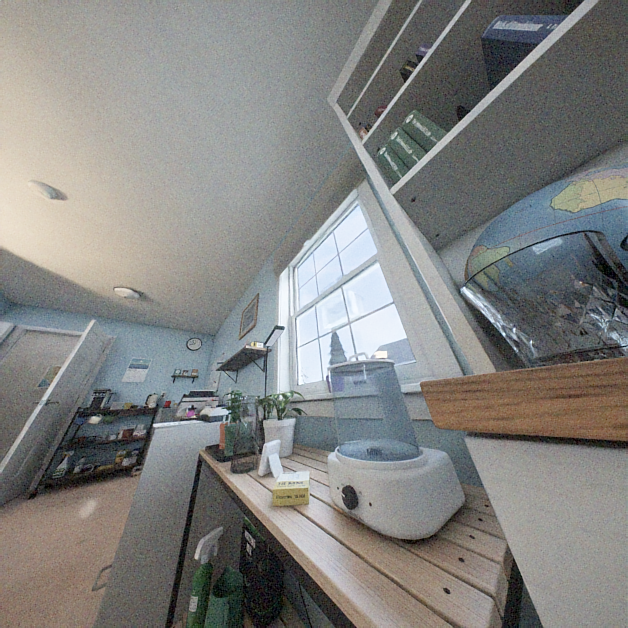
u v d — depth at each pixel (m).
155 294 2.570
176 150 1.161
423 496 0.231
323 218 1.132
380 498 0.233
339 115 0.692
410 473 0.241
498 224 0.256
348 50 0.865
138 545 0.626
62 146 1.114
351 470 0.274
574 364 0.068
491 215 0.425
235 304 2.947
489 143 0.301
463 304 0.291
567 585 0.064
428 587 0.163
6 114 0.985
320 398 0.728
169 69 0.885
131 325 3.267
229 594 0.527
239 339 2.147
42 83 0.900
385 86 0.575
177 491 0.736
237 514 0.819
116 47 0.824
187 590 0.649
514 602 0.168
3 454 2.705
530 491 0.075
